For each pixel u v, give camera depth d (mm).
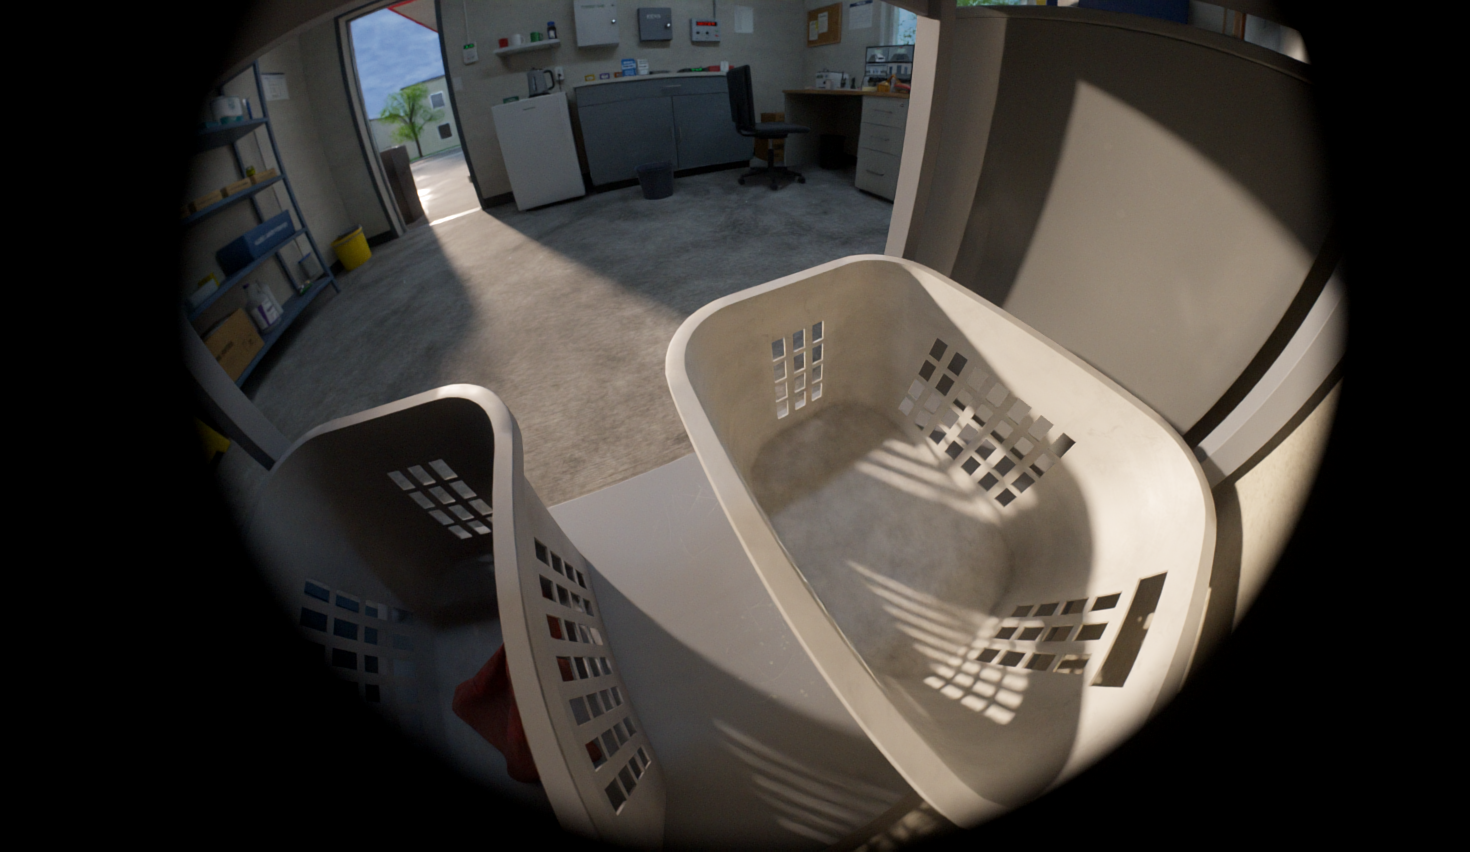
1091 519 198
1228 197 130
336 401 559
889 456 438
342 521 133
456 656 140
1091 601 123
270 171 573
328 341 787
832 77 2518
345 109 1210
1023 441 427
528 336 954
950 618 230
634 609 258
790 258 1406
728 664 213
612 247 1533
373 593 117
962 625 219
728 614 264
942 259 518
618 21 2181
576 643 151
